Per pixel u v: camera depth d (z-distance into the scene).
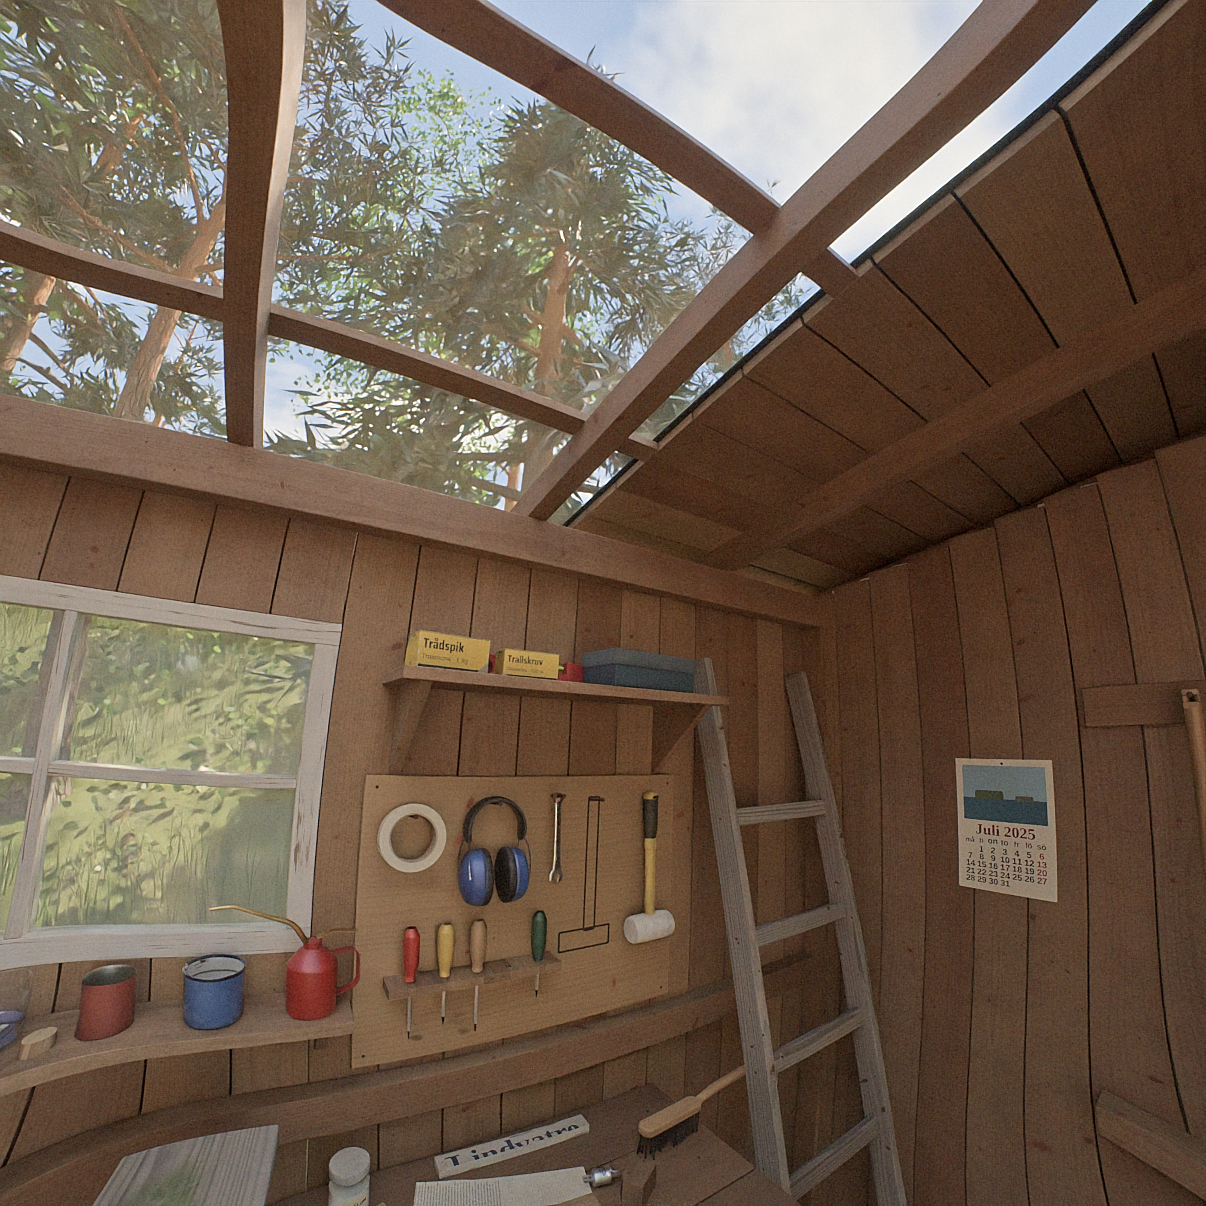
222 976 0.642
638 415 0.779
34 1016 0.523
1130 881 0.789
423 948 0.820
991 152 0.460
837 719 1.413
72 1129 0.524
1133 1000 0.741
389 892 0.810
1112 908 0.803
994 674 1.082
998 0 0.326
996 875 0.995
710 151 0.477
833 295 0.647
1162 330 0.581
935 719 1.181
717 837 1.096
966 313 0.662
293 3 0.300
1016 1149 0.823
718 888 1.217
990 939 0.975
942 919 1.071
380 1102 0.699
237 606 0.769
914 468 0.927
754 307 0.597
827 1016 1.249
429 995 0.808
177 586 0.722
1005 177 0.469
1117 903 0.798
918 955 1.097
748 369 0.784
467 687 0.840
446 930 0.810
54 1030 0.484
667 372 0.697
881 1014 1.133
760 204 0.528
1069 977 0.832
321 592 0.848
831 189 0.465
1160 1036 0.702
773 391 0.826
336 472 0.831
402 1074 0.744
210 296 0.569
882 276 0.614
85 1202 0.496
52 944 0.547
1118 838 0.821
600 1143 0.816
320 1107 0.651
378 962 0.776
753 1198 0.686
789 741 1.448
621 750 1.131
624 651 0.939
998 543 1.111
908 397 0.836
